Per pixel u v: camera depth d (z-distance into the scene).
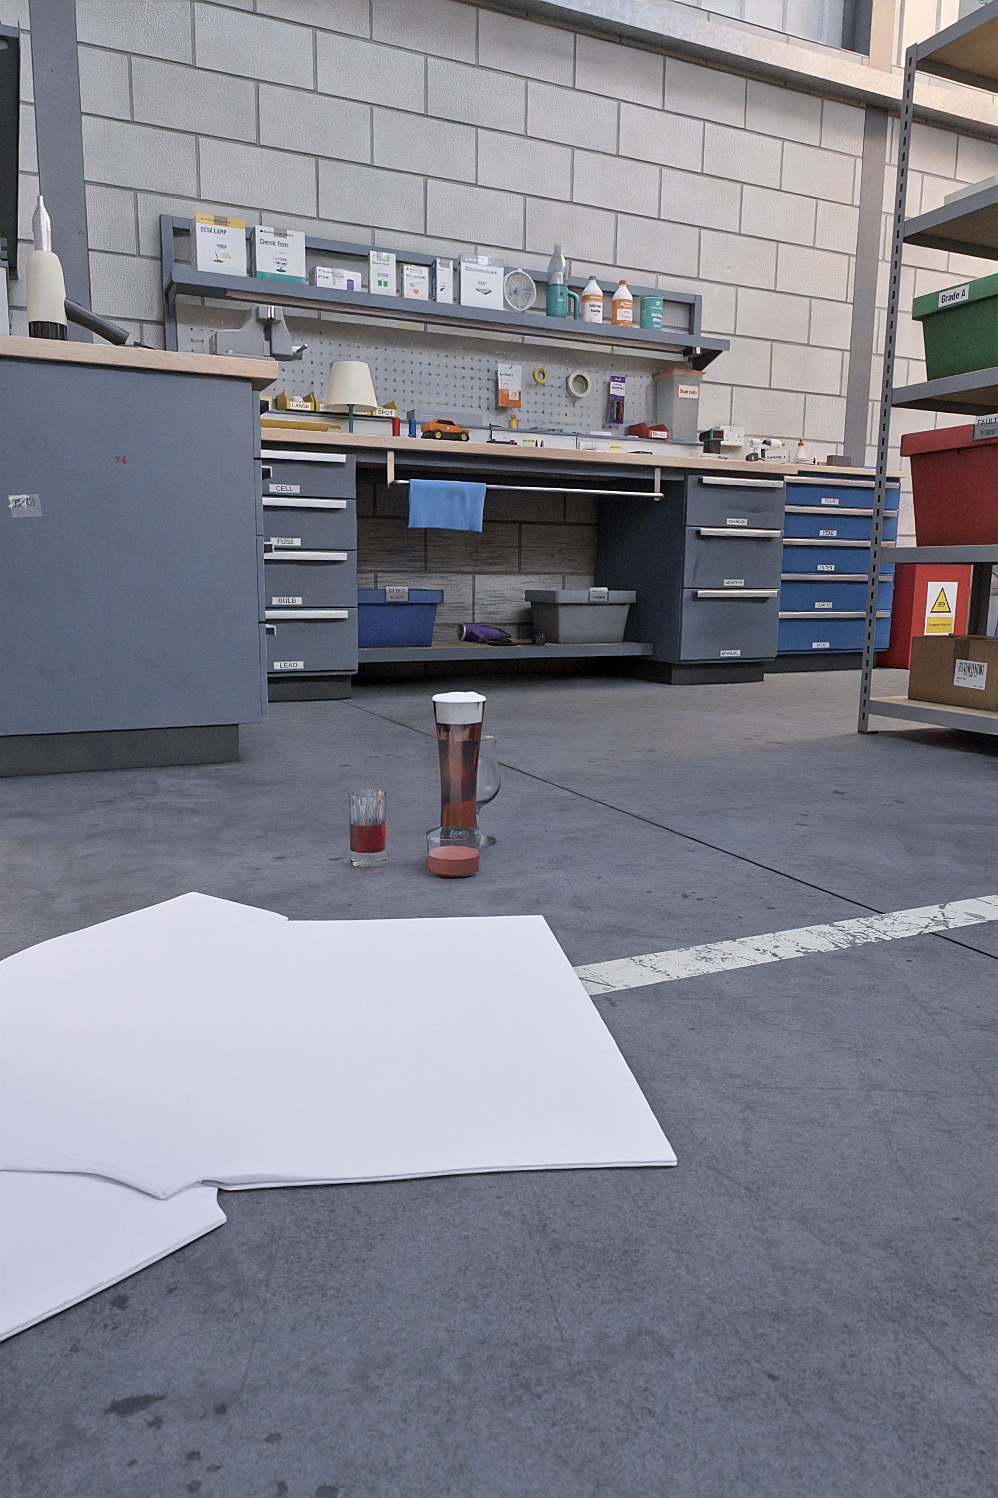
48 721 2.196
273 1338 0.586
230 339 2.283
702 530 4.044
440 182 4.145
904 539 5.492
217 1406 0.537
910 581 4.997
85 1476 0.495
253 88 3.800
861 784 2.195
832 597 4.819
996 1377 0.562
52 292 2.099
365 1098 0.843
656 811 1.921
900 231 2.700
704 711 3.378
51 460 2.120
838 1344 0.585
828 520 4.738
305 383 3.996
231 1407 0.537
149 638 2.256
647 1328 0.596
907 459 5.414
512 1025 0.984
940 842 1.714
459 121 4.140
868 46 5.008
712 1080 0.892
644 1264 0.652
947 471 2.663
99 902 1.357
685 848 1.659
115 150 3.641
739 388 4.901
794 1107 0.848
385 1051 0.927
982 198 2.474
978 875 1.523
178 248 3.776
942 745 2.727
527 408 4.404
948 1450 0.515
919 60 2.668
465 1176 0.746
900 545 5.486
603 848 1.654
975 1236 0.683
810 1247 0.670
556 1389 0.551
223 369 2.215
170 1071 0.885
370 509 4.235
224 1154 0.752
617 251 4.522
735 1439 0.520
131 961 1.133
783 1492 0.490
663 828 1.790
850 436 5.230
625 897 1.401
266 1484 0.492
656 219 4.583
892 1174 0.754
